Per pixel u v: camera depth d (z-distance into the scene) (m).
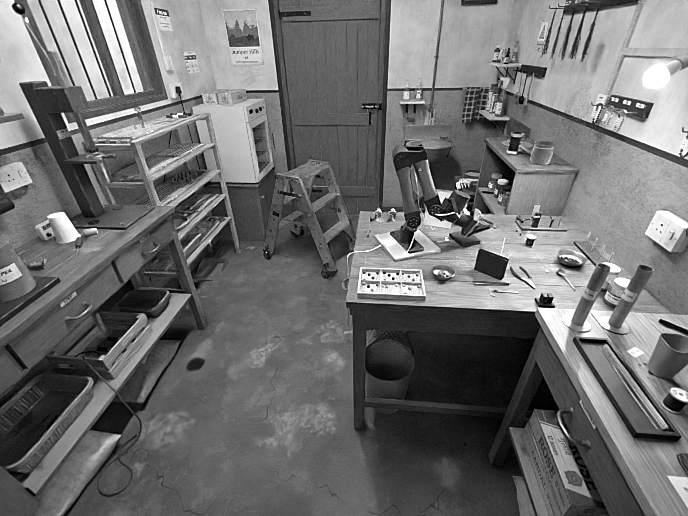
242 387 1.804
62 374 1.525
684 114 1.052
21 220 1.436
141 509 1.334
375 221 1.669
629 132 1.283
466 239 1.457
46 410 1.381
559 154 1.784
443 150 2.854
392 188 3.396
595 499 0.925
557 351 0.905
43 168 1.521
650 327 0.947
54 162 1.571
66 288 1.171
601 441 0.735
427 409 1.476
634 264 1.233
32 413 1.356
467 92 2.805
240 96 2.742
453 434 1.562
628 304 0.896
